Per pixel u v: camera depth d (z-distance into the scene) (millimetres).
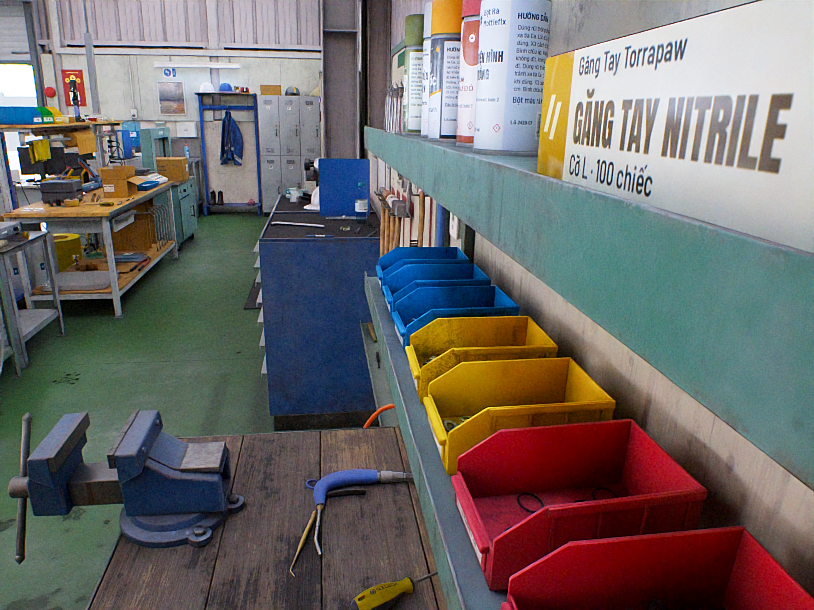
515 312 817
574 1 697
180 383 3360
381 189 2431
